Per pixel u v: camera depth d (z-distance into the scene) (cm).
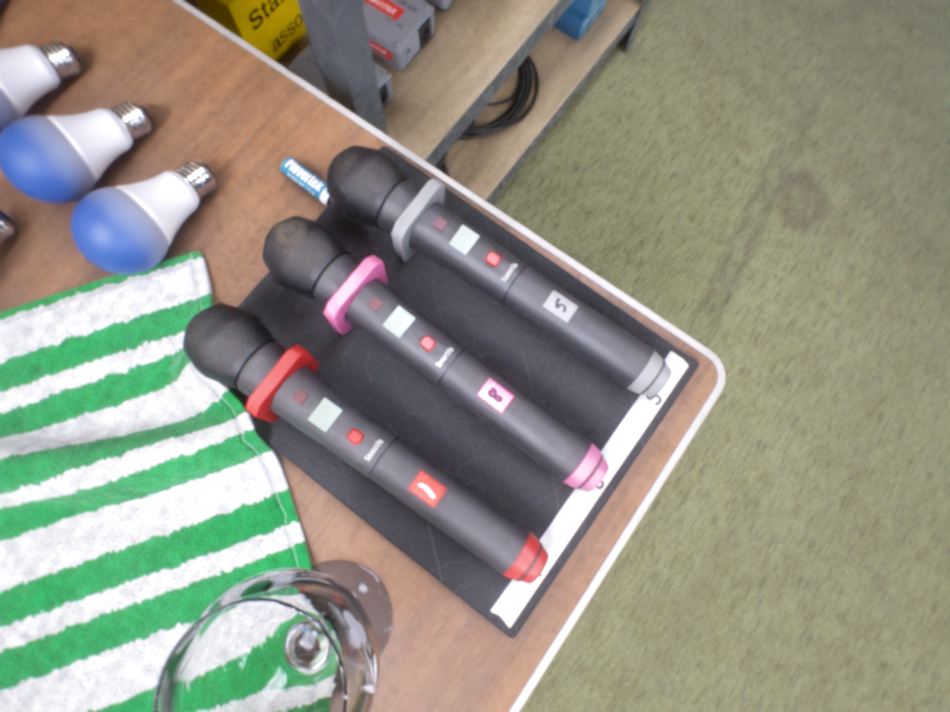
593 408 40.3
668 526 111.3
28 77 43.8
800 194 128.4
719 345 120.0
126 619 37.4
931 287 123.7
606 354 37.9
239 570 38.2
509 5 82.2
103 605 37.6
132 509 39.0
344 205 39.5
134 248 39.1
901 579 109.7
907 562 110.4
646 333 41.6
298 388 35.9
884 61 137.0
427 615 38.1
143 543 38.5
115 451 37.6
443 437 39.7
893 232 126.6
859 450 115.3
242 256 43.8
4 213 42.6
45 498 37.8
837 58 137.0
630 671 105.3
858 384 118.5
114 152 43.6
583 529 38.4
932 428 116.6
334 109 46.9
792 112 133.3
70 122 41.2
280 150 46.0
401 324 37.1
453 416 40.0
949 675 105.9
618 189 128.0
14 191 44.8
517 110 115.9
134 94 47.0
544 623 38.1
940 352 120.3
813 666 105.9
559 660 105.5
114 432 39.7
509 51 80.4
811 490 113.3
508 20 81.6
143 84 47.2
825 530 111.6
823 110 133.6
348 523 39.4
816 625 107.6
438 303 41.9
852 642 107.0
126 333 41.9
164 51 48.0
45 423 40.3
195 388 40.0
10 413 40.4
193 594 37.9
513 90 118.5
